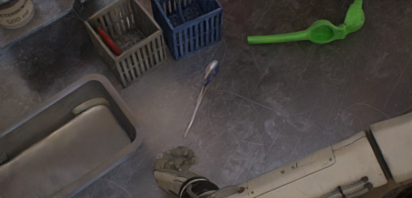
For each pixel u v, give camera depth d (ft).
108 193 3.547
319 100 3.776
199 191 2.798
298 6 4.036
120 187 3.561
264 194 2.550
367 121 3.722
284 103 3.767
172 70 3.853
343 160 2.457
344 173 2.445
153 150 3.649
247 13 4.014
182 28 3.492
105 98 3.643
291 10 4.024
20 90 3.799
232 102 3.770
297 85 3.815
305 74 3.844
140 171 3.598
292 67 3.863
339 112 3.745
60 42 3.930
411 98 3.782
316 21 3.831
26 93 3.791
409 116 2.500
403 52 3.907
